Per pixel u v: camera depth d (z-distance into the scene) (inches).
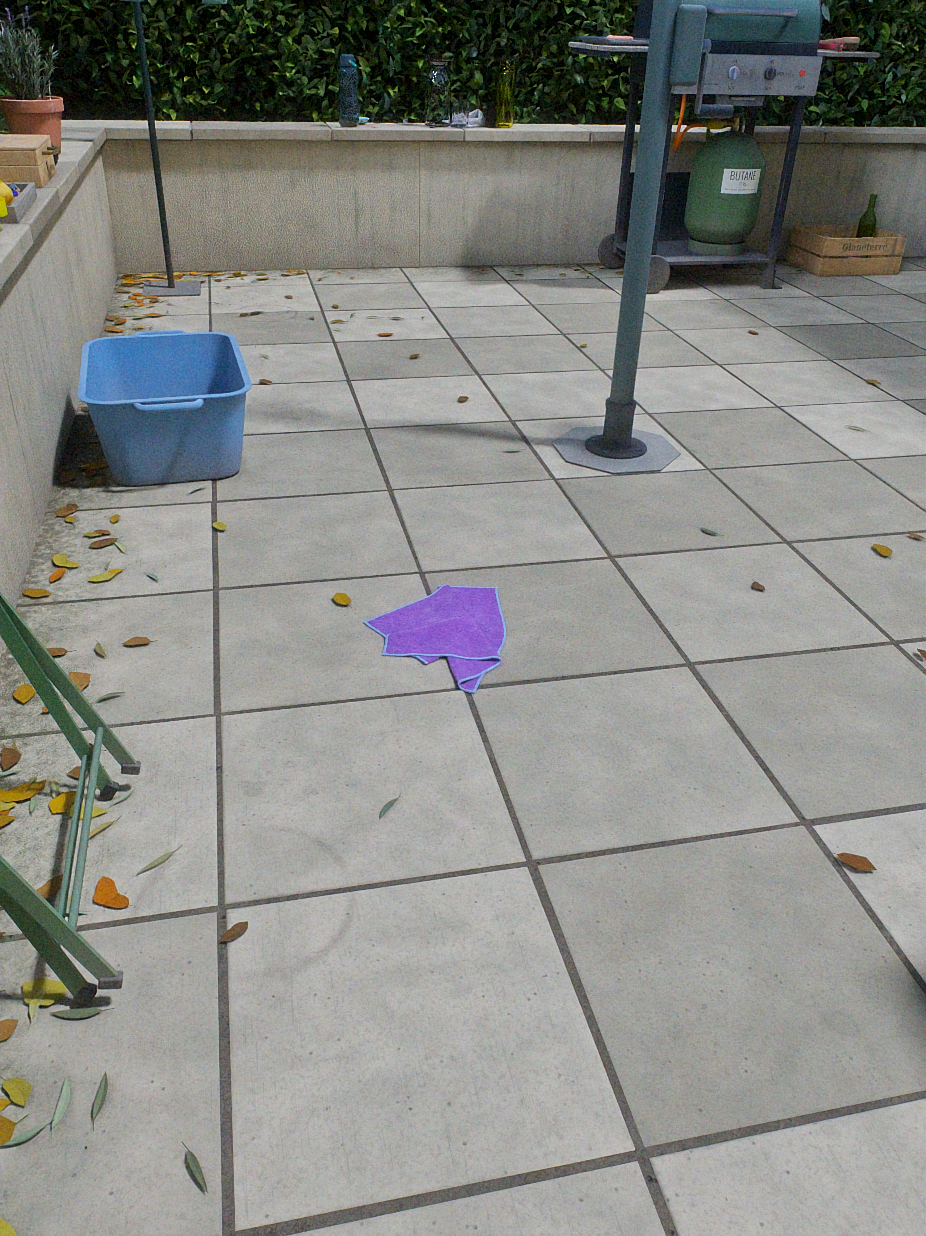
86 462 95.93
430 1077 41.81
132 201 156.48
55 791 55.91
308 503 89.47
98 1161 38.43
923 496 94.42
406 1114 40.40
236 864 51.81
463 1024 44.02
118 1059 42.15
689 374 124.65
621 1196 37.85
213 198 158.76
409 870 51.77
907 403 117.61
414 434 104.64
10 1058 42.07
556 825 54.97
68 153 123.48
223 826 54.27
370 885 50.95
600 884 51.40
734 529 87.22
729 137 155.73
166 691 64.62
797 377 124.84
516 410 111.66
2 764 57.59
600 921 49.31
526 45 173.67
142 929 48.09
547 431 106.45
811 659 69.96
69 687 51.81
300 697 64.44
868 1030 44.36
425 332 137.34
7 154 98.54
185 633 70.59
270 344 130.81
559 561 81.48
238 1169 38.35
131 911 48.94
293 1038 43.22
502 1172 38.49
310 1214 37.01
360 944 47.63
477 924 48.88
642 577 79.45
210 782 57.16
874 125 192.73
